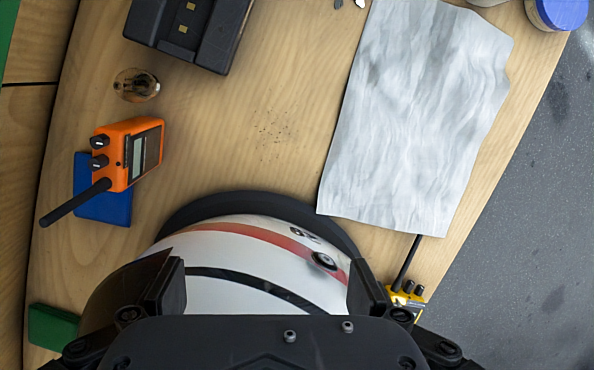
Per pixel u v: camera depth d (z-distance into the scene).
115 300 0.213
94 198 0.375
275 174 0.395
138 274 0.222
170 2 0.289
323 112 0.377
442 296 1.512
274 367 0.086
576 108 1.281
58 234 0.401
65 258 0.411
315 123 0.380
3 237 0.344
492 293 1.532
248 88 0.364
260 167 0.392
